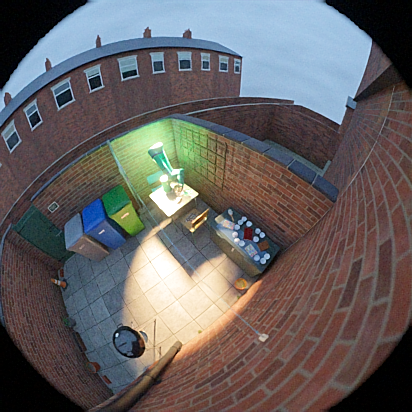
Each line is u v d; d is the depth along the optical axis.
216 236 2.357
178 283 2.206
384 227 0.201
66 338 0.854
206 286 2.178
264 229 2.116
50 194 1.379
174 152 2.982
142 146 2.347
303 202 1.302
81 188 1.862
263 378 0.189
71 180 1.628
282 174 1.353
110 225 2.066
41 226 1.393
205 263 2.444
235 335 0.743
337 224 0.683
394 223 0.149
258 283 1.794
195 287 2.166
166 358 0.881
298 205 1.376
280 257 1.885
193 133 2.156
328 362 0.087
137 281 2.183
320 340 0.183
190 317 1.833
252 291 1.677
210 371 0.417
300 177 1.170
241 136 1.617
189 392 0.259
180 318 1.816
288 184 1.357
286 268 1.173
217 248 2.627
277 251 1.933
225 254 2.547
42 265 1.501
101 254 2.262
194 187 3.325
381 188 0.285
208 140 1.982
